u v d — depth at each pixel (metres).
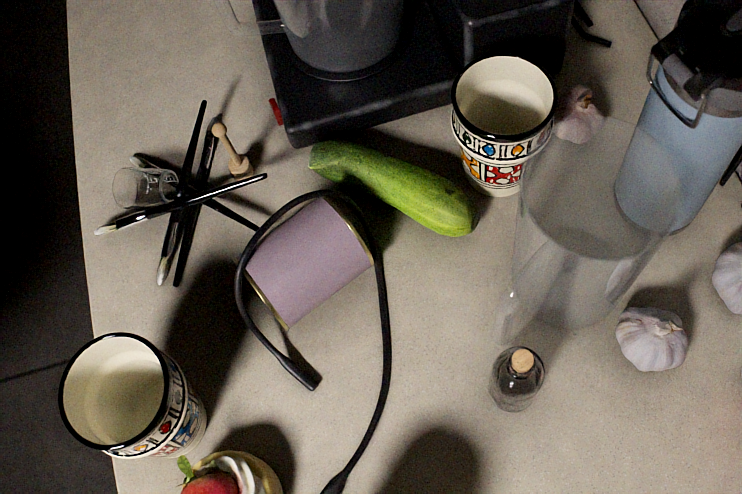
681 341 0.559
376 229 0.656
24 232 1.683
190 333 0.618
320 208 0.588
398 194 0.630
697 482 0.545
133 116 0.724
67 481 1.414
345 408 0.585
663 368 0.559
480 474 0.557
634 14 0.757
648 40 0.740
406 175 0.629
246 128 0.711
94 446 0.460
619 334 0.574
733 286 0.577
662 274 0.625
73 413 0.482
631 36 0.743
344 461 0.566
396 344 0.608
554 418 0.574
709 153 0.501
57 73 1.901
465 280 0.631
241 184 0.634
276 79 0.691
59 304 1.595
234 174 0.666
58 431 1.463
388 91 0.677
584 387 0.584
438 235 0.651
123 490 0.559
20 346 1.552
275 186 0.680
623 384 0.584
